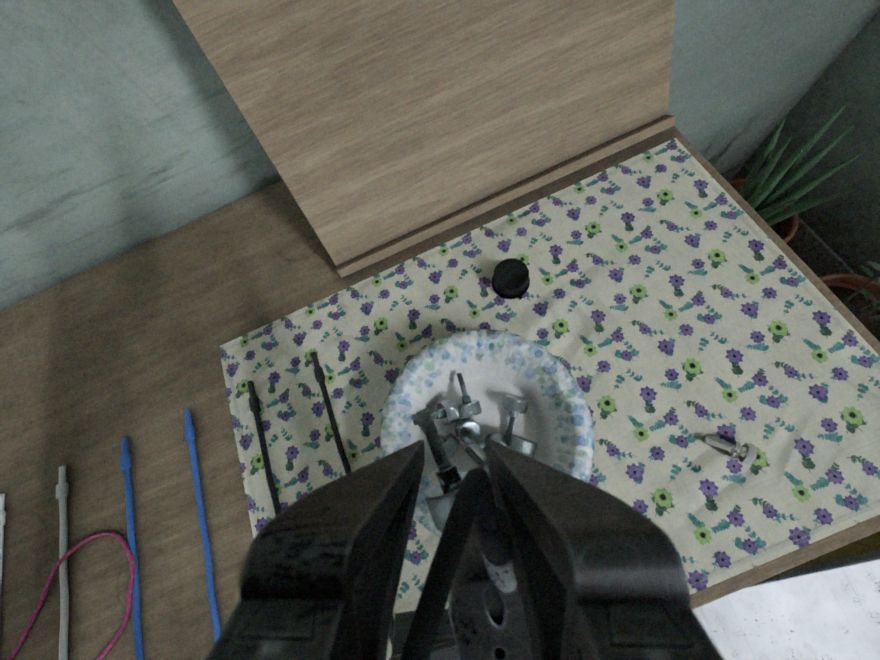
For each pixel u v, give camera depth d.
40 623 0.371
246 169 0.504
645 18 0.357
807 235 1.034
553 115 0.390
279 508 0.363
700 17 0.578
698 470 0.317
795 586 0.353
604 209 0.414
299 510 0.075
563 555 0.064
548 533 0.071
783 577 0.357
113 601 0.366
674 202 0.402
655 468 0.323
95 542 0.389
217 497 0.382
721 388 0.334
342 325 0.422
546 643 0.081
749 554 0.292
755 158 1.088
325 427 0.386
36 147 0.389
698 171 0.409
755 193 0.857
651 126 0.412
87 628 0.361
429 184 0.400
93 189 0.450
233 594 0.349
